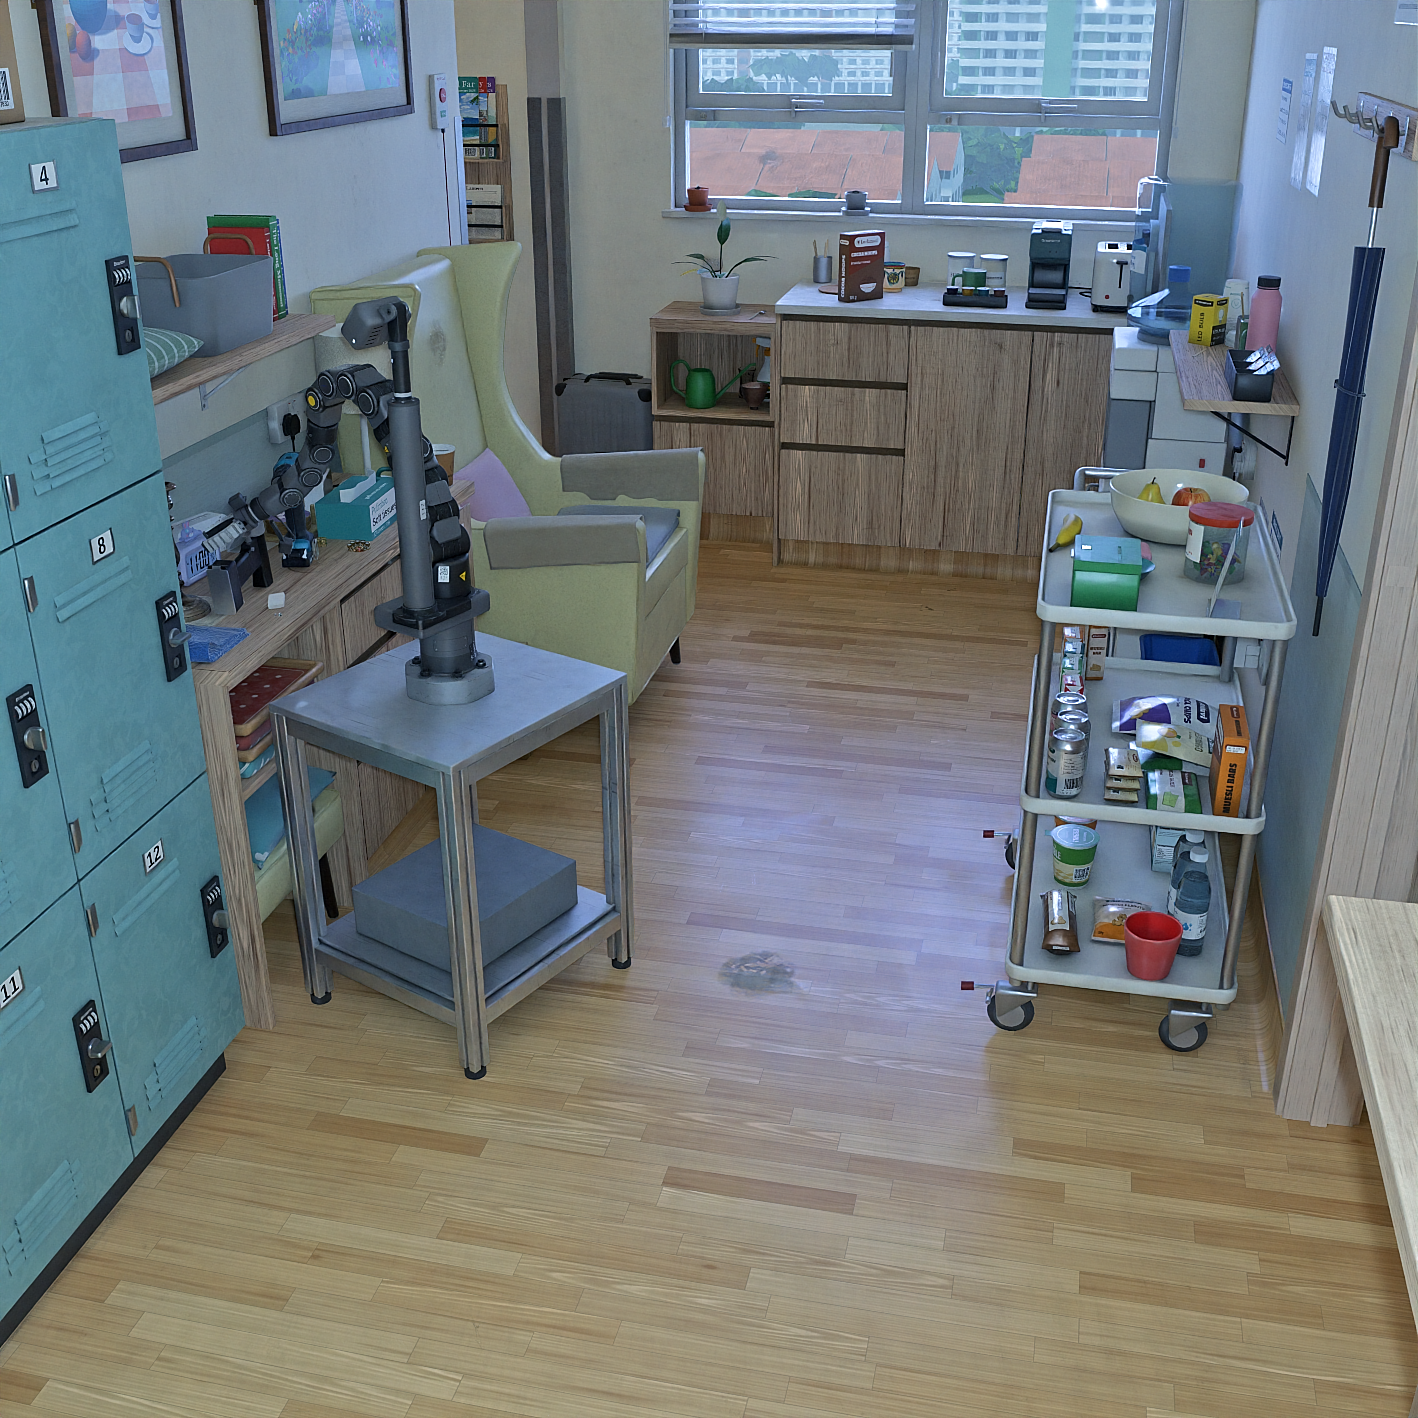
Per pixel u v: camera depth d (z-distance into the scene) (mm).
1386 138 2326
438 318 4141
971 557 5354
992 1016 2988
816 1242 2490
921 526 5287
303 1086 2848
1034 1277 2418
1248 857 2716
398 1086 2849
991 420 5092
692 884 3504
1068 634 3232
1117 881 3219
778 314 5105
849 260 5042
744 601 5142
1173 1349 2283
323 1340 2301
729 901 3438
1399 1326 2316
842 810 3822
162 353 2736
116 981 2420
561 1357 2275
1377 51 2726
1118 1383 2227
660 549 4241
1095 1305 2364
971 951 3255
